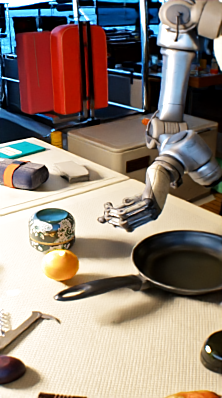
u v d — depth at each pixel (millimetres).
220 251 744
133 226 769
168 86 1109
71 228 796
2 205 1041
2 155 1353
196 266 721
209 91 5545
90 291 628
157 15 5317
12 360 522
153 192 756
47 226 785
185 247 782
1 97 4947
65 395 447
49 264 701
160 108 1146
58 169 1206
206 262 730
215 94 5504
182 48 1056
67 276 698
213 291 620
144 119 2606
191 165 817
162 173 789
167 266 735
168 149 826
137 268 690
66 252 702
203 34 1026
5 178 1114
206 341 491
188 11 1005
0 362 518
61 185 1131
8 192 1111
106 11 4967
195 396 397
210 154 825
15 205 1040
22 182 1090
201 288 660
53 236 787
